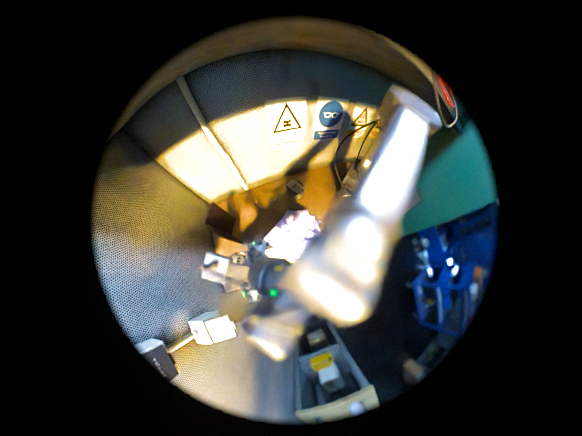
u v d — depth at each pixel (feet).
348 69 0.437
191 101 0.353
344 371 1.370
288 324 0.233
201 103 0.432
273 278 0.447
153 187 0.534
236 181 1.426
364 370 1.938
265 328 0.210
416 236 4.041
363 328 2.838
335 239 0.201
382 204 0.201
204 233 1.217
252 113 0.718
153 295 0.315
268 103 0.679
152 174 0.516
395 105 0.188
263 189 1.588
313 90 0.648
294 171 1.728
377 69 0.336
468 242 1.430
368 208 0.176
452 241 2.370
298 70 0.449
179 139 0.566
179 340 0.276
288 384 0.775
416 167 0.175
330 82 0.578
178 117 0.409
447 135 0.578
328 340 2.756
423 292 2.618
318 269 0.191
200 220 1.207
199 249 1.025
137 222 0.355
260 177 1.563
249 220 1.429
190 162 0.828
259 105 0.671
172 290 0.490
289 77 0.498
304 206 1.501
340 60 0.359
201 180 1.107
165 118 0.338
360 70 0.428
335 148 1.506
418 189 1.645
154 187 0.546
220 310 0.892
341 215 0.210
